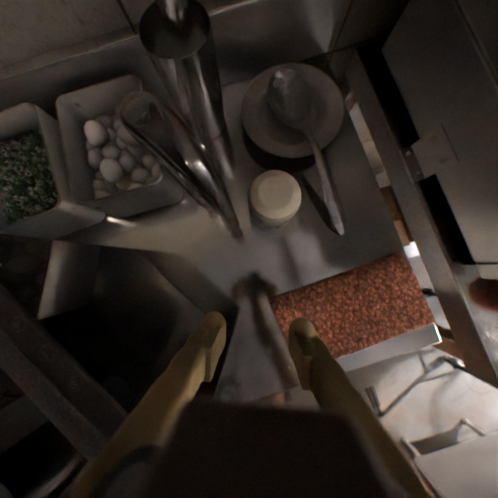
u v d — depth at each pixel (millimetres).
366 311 194
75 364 76
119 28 171
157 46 157
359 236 211
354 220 213
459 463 806
